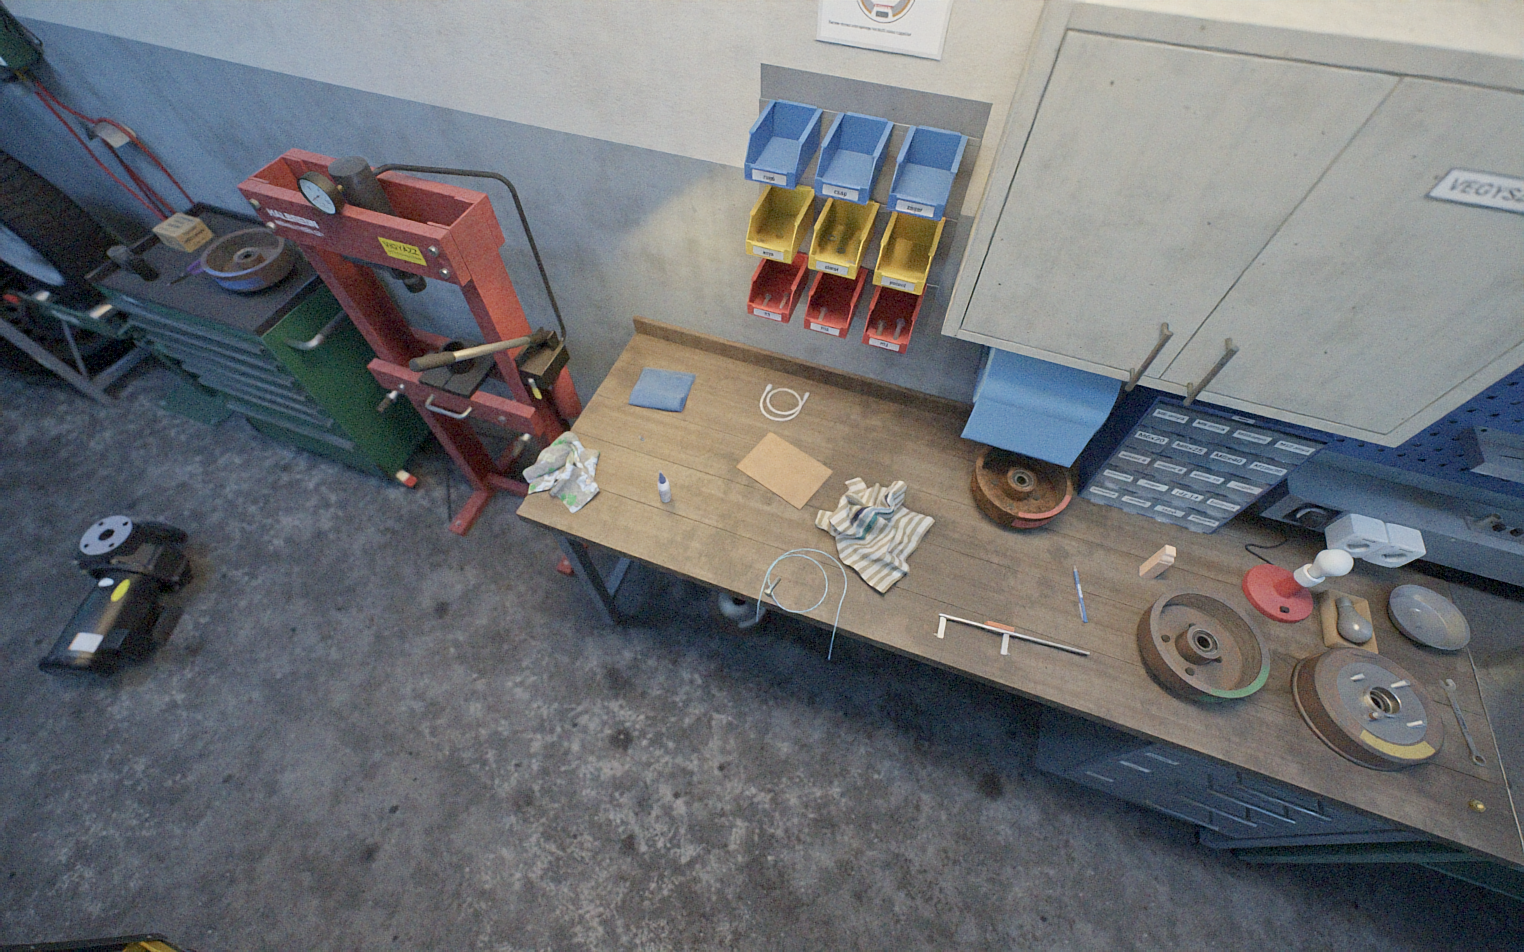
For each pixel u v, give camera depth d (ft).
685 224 5.020
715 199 4.726
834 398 5.785
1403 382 3.151
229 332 6.163
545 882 6.123
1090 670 4.385
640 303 5.976
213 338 6.255
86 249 7.051
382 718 6.976
